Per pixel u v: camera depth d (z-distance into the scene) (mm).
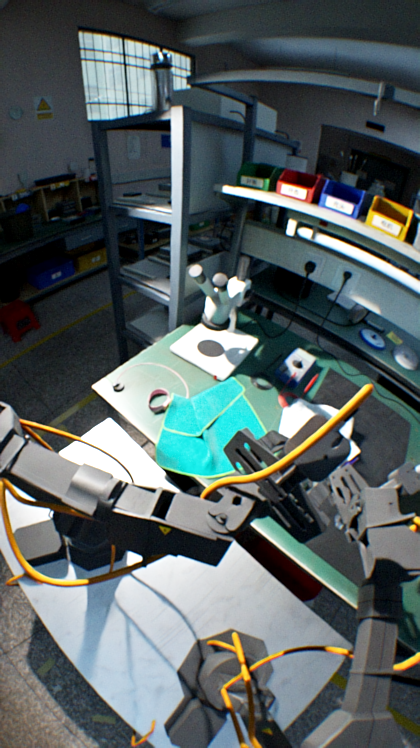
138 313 2353
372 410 659
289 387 749
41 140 1811
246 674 191
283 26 811
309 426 191
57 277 2511
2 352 2127
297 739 366
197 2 868
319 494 241
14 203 2023
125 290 2661
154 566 525
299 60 1673
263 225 820
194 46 1688
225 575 496
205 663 353
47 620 444
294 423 636
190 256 1159
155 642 410
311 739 64
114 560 532
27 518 610
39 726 519
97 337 2155
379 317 953
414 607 274
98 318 2341
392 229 357
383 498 208
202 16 1108
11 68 1120
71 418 1633
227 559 520
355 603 339
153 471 686
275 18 772
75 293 2699
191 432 669
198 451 634
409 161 2755
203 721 247
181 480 1317
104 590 493
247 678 185
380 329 872
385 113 1564
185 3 908
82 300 2584
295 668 317
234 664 312
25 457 260
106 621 446
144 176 2777
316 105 2306
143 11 1086
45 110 1609
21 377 1905
